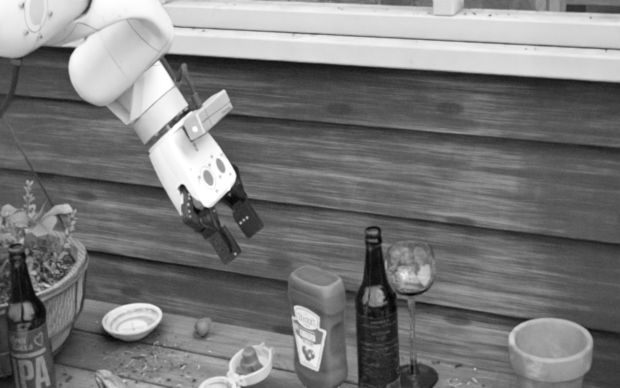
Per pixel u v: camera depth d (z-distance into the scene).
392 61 1.607
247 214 1.597
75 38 1.326
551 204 1.600
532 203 1.612
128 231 1.953
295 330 1.581
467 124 1.619
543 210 1.607
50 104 1.960
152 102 1.518
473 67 1.556
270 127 1.776
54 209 1.771
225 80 1.781
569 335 1.533
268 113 1.758
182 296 1.944
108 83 1.445
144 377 1.710
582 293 1.618
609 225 1.569
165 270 1.950
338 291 1.530
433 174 1.670
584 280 1.613
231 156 1.818
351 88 1.688
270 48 1.688
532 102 1.571
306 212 1.791
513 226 1.631
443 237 1.696
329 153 1.739
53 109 1.959
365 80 1.676
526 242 1.640
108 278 2.008
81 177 1.976
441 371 1.664
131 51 1.437
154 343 1.801
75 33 1.319
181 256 1.914
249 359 1.616
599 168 1.560
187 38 1.747
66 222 2.010
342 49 1.636
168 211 1.908
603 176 1.560
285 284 1.849
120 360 1.762
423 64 1.587
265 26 1.714
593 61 1.481
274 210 1.816
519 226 1.627
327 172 1.747
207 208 1.527
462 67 1.563
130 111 1.498
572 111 1.549
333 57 1.646
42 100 1.966
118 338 1.825
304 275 1.560
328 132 1.733
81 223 1.995
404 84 1.650
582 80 1.535
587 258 1.605
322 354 1.550
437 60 1.576
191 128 1.491
